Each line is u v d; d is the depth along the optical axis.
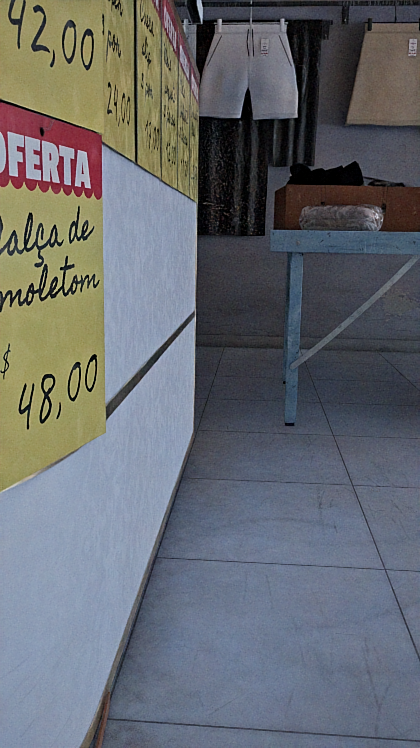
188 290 1.561
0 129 0.465
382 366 3.374
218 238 3.789
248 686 0.929
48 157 0.524
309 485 1.702
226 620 1.090
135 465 0.925
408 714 0.879
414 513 1.537
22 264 0.503
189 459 1.888
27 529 0.550
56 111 0.529
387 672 0.965
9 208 0.482
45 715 0.602
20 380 0.512
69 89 0.545
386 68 3.444
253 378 3.022
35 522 0.560
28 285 0.512
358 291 3.789
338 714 0.877
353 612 1.120
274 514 1.517
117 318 0.772
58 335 0.559
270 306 3.844
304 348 3.870
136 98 0.844
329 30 3.527
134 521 0.931
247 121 3.603
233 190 3.684
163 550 1.331
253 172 3.659
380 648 1.022
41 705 0.594
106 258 0.706
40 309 0.530
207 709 0.882
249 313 3.862
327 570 1.262
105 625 0.762
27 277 0.510
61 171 0.543
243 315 3.867
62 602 0.614
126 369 0.837
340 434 2.161
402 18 3.489
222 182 3.689
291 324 2.177
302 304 3.828
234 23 3.466
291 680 0.943
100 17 0.585
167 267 1.185
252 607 1.130
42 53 0.504
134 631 1.055
